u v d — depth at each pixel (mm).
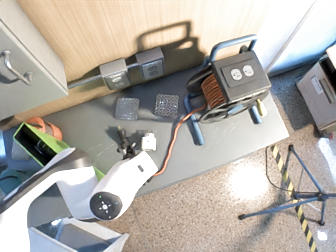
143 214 1667
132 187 573
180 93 1103
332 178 1858
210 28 896
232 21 903
